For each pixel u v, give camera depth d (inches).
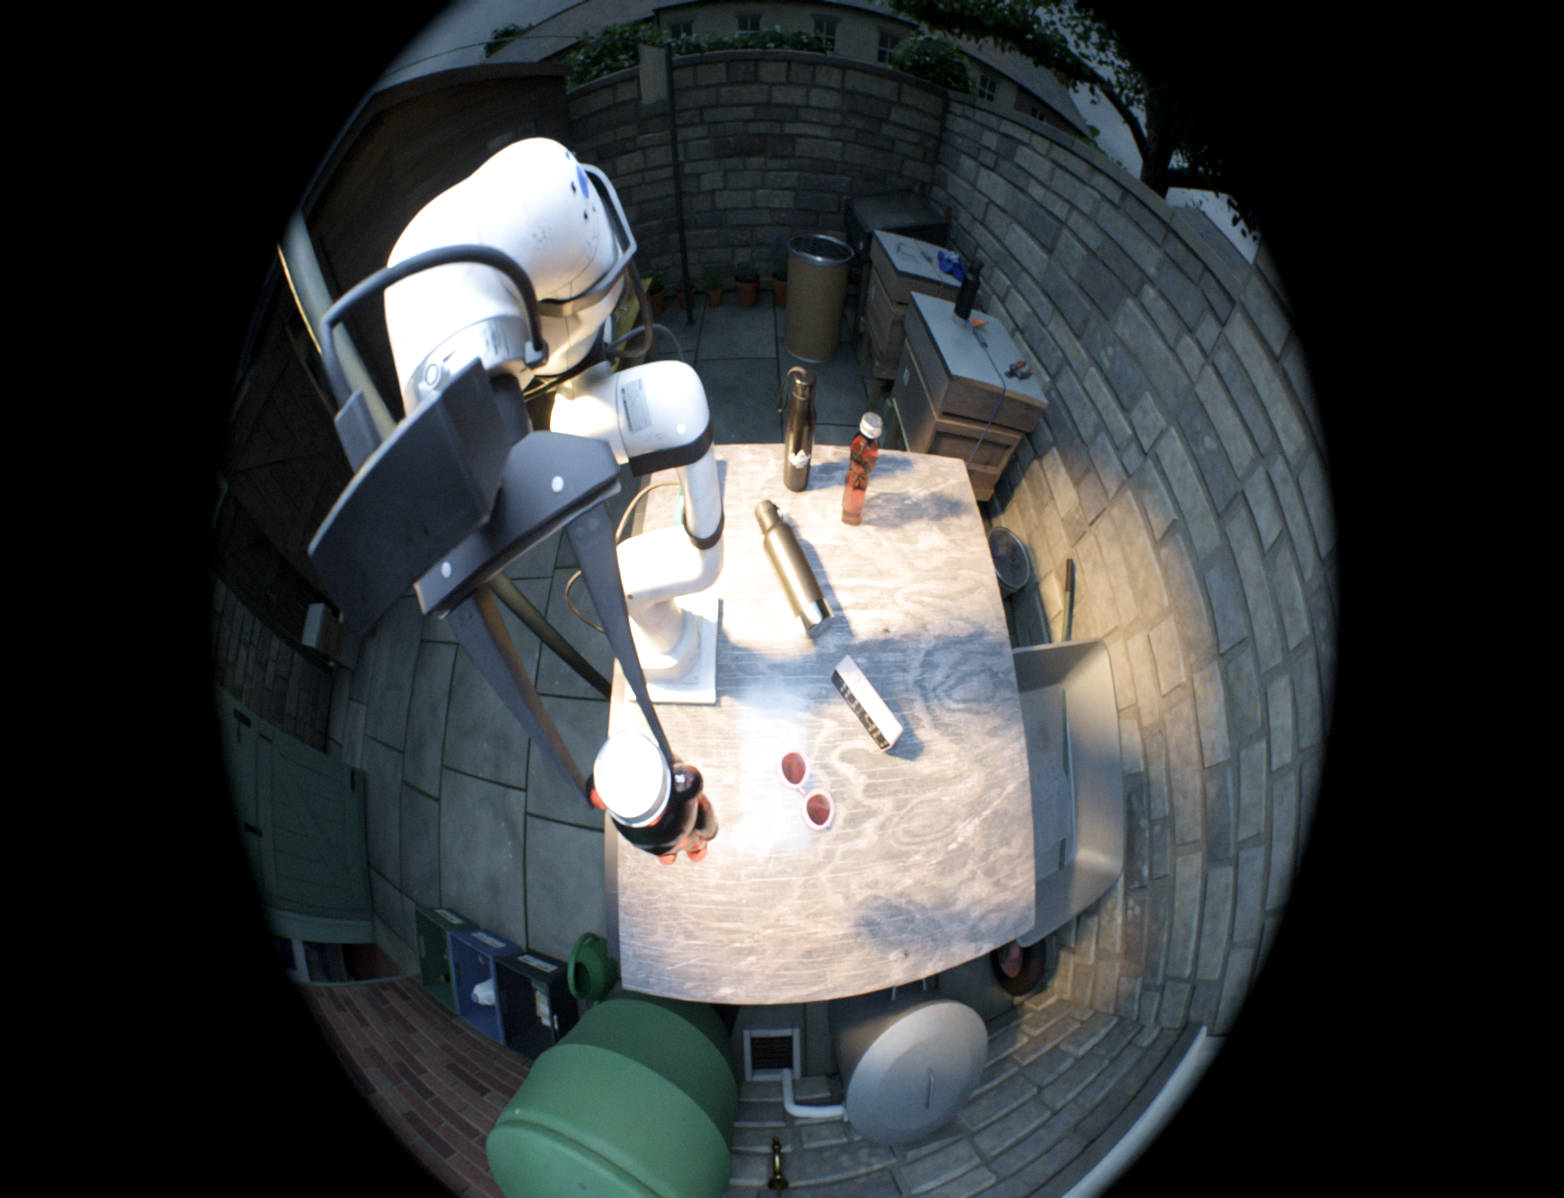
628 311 69.83
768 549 30.19
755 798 25.37
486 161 29.35
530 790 52.10
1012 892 22.02
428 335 3.30
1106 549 39.30
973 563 33.02
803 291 76.61
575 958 34.82
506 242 3.44
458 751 52.60
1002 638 30.26
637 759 7.15
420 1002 21.30
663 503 34.25
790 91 54.73
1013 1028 32.11
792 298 80.44
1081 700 42.00
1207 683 19.20
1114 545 37.42
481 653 5.94
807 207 84.22
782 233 91.57
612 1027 20.27
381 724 51.02
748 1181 16.09
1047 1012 31.10
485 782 51.36
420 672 57.32
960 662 29.39
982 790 25.42
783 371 90.19
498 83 19.73
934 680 28.80
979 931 21.08
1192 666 22.26
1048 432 52.09
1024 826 24.04
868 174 74.00
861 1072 22.93
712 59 45.20
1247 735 11.26
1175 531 25.25
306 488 27.97
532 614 27.37
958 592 31.81
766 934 21.73
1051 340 46.22
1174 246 12.85
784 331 97.76
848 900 22.70
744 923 21.99
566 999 35.88
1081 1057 17.02
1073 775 41.20
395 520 2.15
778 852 24.00
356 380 7.06
